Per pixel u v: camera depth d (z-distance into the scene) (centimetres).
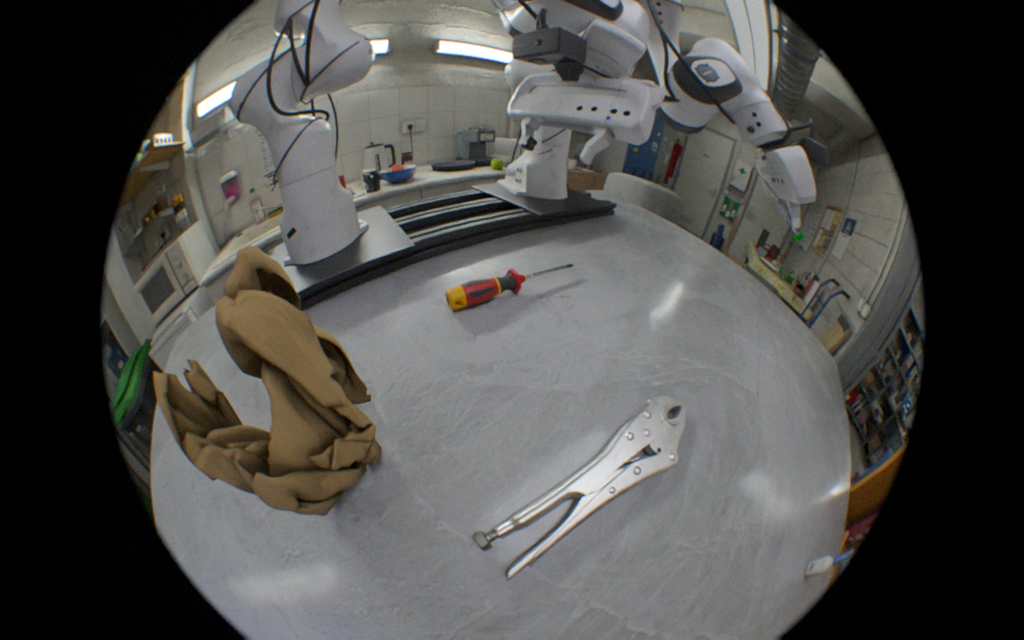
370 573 9.2
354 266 29.3
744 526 10.5
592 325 30.9
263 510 9.1
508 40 94.2
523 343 27.8
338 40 9.4
